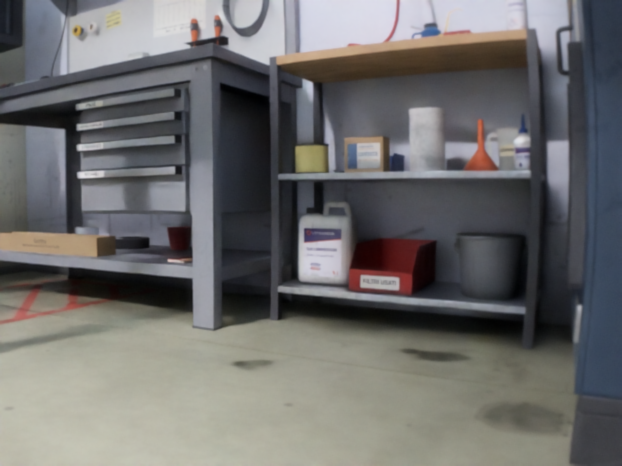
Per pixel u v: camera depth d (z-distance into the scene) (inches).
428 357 57.23
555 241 67.98
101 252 87.93
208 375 53.96
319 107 85.64
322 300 89.37
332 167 86.69
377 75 79.05
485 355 56.67
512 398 43.73
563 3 63.91
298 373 53.85
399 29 78.17
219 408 45.31
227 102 78.37
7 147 126.18
